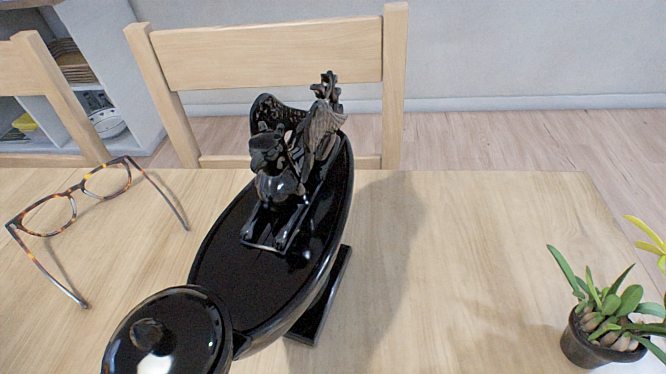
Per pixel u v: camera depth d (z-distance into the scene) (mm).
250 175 454
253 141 201
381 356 278
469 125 1699
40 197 466
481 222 363
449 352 275
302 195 229
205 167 631
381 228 370
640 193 1293
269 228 236
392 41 448
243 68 500
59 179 491
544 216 360
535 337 276
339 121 257
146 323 137
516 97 1703
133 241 393
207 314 157
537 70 1604
